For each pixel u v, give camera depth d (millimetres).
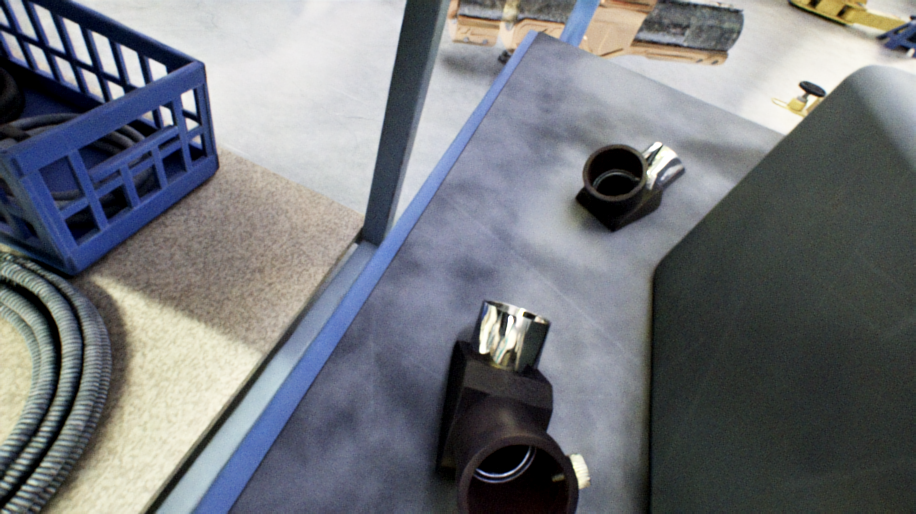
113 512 447
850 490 121
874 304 138
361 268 734
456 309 243
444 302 244
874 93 182
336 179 1149
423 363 217
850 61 3305
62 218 526
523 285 267
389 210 712
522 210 312
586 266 292
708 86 2288
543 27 1535
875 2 5293
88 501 448
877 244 146
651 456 209
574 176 357
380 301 233
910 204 142
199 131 672
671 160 322
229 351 573
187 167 681
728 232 231
